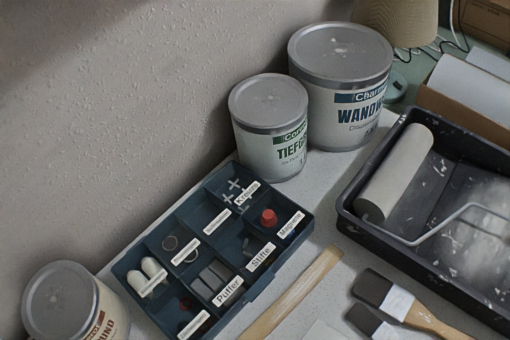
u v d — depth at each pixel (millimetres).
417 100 604
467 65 556
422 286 415
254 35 495
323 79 453
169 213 524
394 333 373
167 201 543
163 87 420
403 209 483
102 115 371
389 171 463
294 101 465
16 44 256
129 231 507
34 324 327
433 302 400
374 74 442
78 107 341
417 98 601
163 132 460
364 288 412
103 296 366
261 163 501
